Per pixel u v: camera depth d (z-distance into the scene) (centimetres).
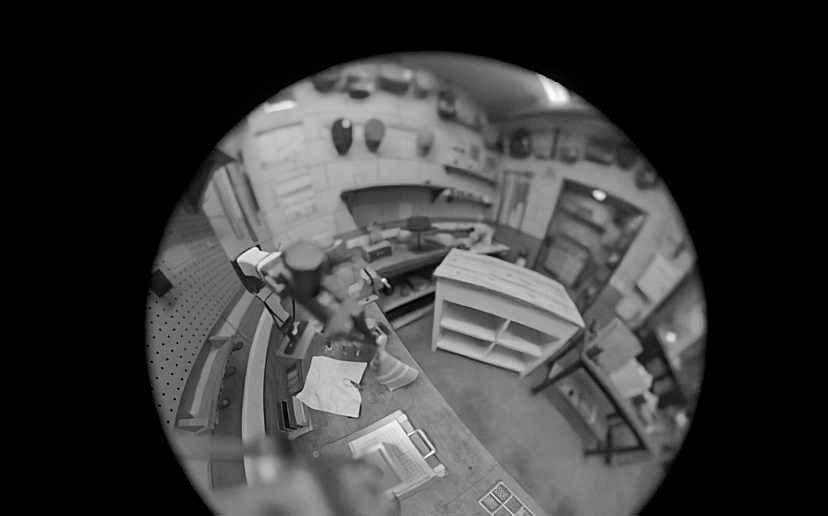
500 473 23.2
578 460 55.5
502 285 75.9
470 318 122.1
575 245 231.1
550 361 132.2
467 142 67.3
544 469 62.7
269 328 42.9
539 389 106.3
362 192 78.2
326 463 5.7
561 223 231.6
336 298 20.3
